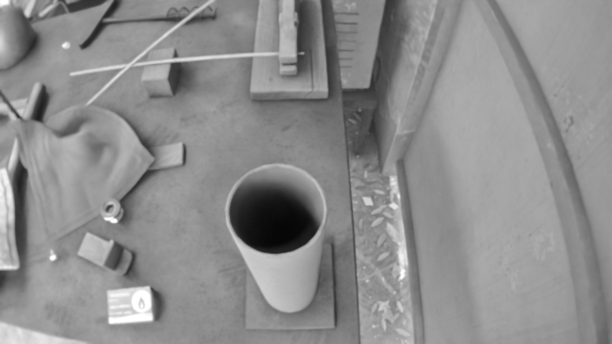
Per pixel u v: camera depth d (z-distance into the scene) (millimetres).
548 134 392
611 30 270
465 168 707
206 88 509
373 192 1256
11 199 401
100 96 509
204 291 380
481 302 613
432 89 882
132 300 359
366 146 1340
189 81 517
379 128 1288
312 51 517
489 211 603
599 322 282
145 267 391
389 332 1039
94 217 416
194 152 460
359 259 1149
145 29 579
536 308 432
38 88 497
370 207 1231
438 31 726
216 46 550
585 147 343
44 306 361
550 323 392
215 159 455
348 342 356
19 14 516
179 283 383
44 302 363
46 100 512
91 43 571
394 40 1013
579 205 346
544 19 394
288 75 495
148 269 390
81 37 562
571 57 351
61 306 363
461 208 729
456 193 756
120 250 388
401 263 1140
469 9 623
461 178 728
